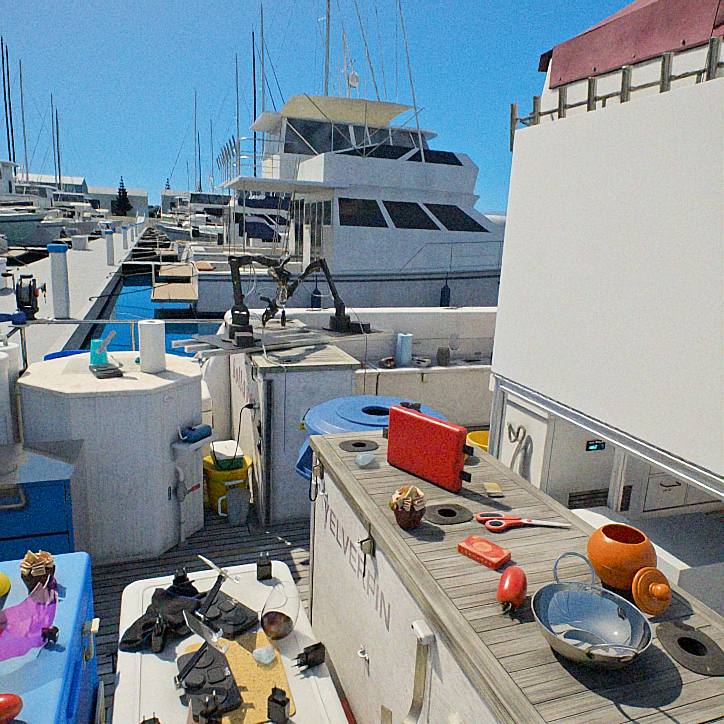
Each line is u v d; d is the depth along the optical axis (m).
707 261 1.435
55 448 2.145
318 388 2.815
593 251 1.811
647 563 1.046
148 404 2.420
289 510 2.911
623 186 1.687
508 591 1.007
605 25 3.291
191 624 1.272
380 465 1.622
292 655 1.446
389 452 1.616
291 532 2.838
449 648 0.999
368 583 1.383
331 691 1.343
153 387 2.420
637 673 0.888
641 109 1.618
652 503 3.107
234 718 1.251
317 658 1.405
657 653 0.934
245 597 1.661
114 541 2.503
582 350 1.871
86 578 1.479
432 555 1.183
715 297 1.417
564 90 3.372
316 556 1.850
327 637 1.753
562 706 0.820
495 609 1.023
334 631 1.678
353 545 1.484
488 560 1.146
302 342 3.192
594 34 3.373
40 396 2.391
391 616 1.251
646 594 1.022
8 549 1.893
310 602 1.960
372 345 4.416
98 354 2.718
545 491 2.842
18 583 1.422
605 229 1.760
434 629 1.052
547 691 0.844
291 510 2.915
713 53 2.474
